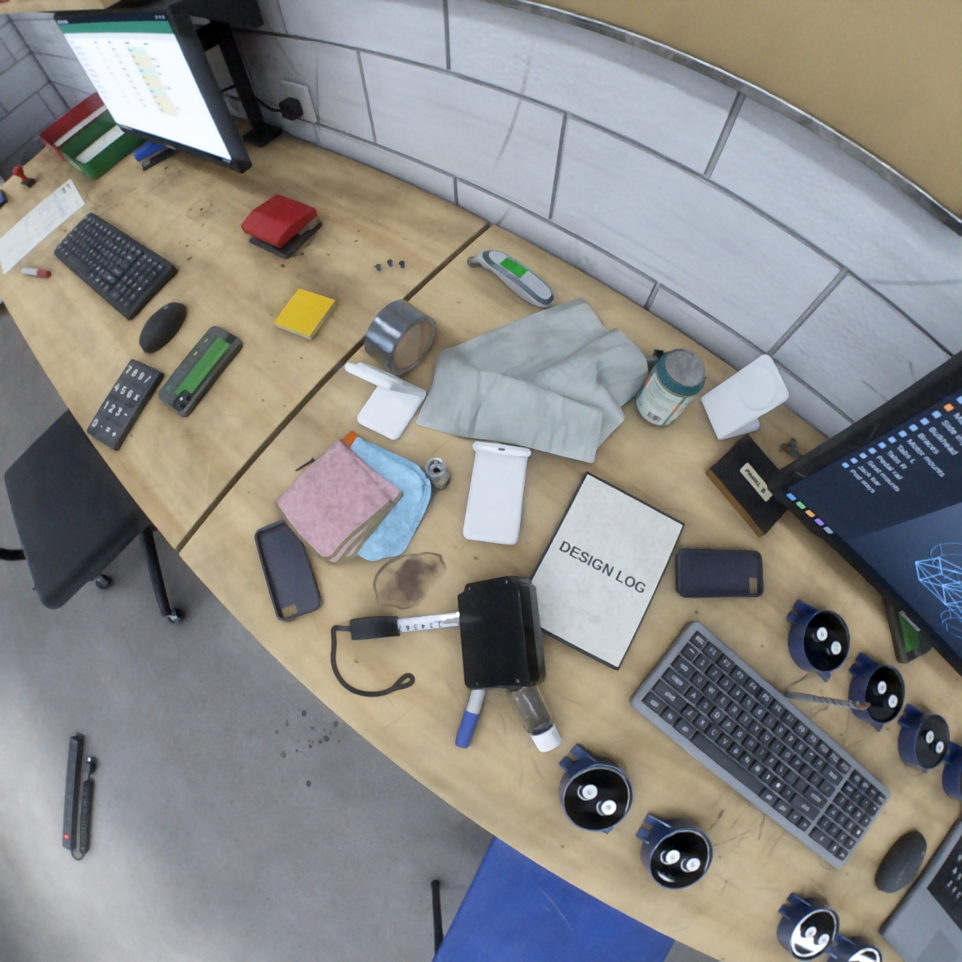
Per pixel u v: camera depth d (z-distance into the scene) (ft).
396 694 1.749
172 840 3.333
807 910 1.313
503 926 2.096
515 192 2.254
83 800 3.291
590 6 1.171
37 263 2.588
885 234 1.207
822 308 1.629
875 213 1.180
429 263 2.438
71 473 2.992
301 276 2.418
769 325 1.898
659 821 1.533
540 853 1.536
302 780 3.638
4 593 4.052
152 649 3.969
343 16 1.754
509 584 1.628
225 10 1.779
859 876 1.406
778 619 1.838
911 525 1.166
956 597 1.168
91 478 2.981
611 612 1.816
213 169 2.810
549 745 1.600
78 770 3.444
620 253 2.169
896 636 1.755
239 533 1.951
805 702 1.712
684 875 1.405
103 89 2.103
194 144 2.195
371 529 1.896
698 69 1.152
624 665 1.790
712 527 1.976
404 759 1.663
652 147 1.575
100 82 2.039
